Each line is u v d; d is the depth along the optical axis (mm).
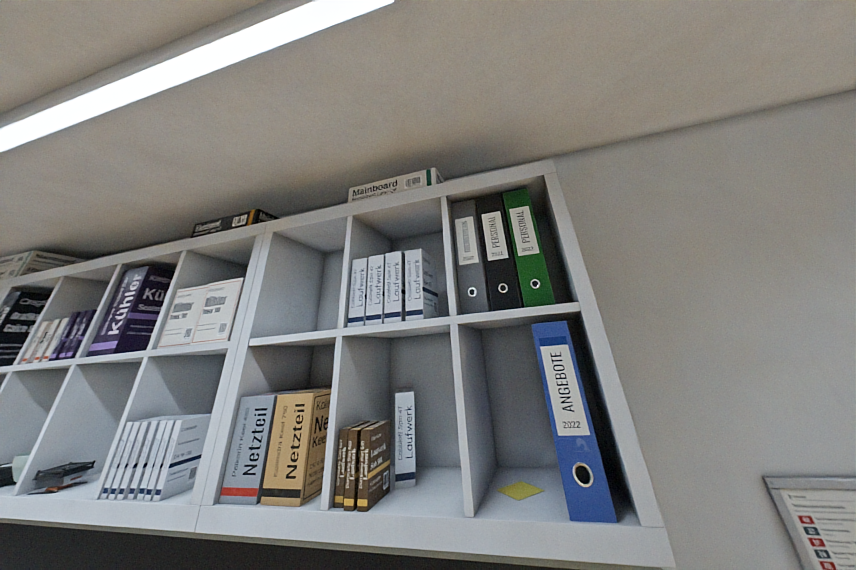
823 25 759
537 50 763
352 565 812
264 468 738
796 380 726
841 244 813
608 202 1048
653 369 814
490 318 721
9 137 819
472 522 567
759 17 727
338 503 657
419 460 874
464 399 667
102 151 979
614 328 880
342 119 929
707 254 894
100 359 1034
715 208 941
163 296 1226
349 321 839
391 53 741
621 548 499
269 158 1075
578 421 592
